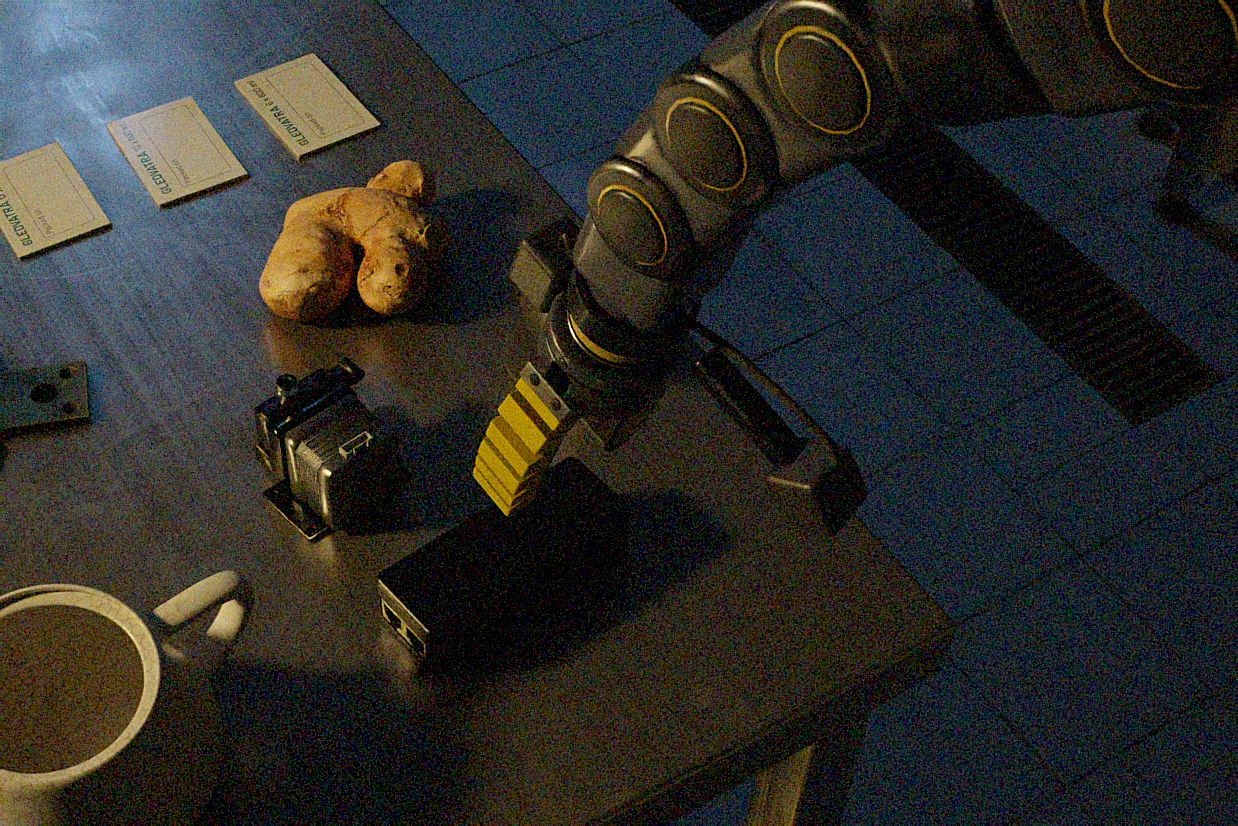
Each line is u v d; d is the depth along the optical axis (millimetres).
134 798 691
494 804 769
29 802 673
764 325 2122
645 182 549
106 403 911
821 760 914
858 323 2134
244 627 768
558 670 817
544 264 648
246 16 1140
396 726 792
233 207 1016
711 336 615
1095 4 391
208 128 1057
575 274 624
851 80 458
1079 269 2221
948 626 846
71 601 729
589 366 642
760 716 806
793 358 2089
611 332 617
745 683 817
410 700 802
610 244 580
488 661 818
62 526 856
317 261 935
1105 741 1756
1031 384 2082
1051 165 2356
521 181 1043
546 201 1032
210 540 856
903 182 2331
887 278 2189
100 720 776
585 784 778
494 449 690
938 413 2044
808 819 960
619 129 2355
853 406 2043
